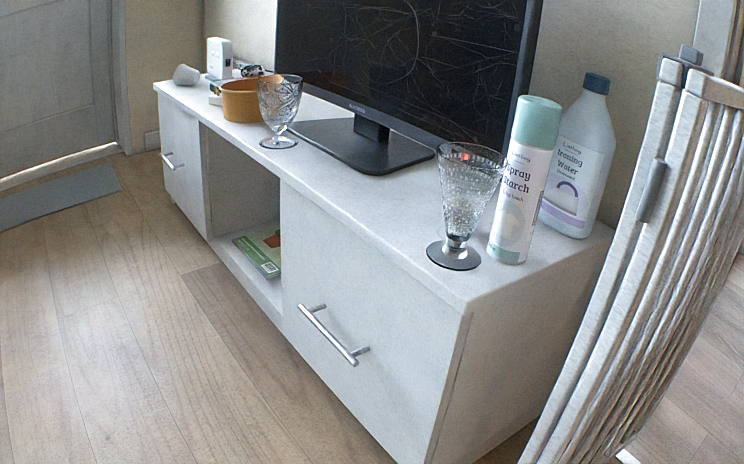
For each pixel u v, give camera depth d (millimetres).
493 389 782
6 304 1168
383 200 749
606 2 611
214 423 956
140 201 1692
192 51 1967
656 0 538
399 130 831
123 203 1676
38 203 1660
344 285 801
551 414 566
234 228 1393
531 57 579
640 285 417
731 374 1189
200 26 1911
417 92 761
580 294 805
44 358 1029
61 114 1926
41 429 868
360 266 744
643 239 400
